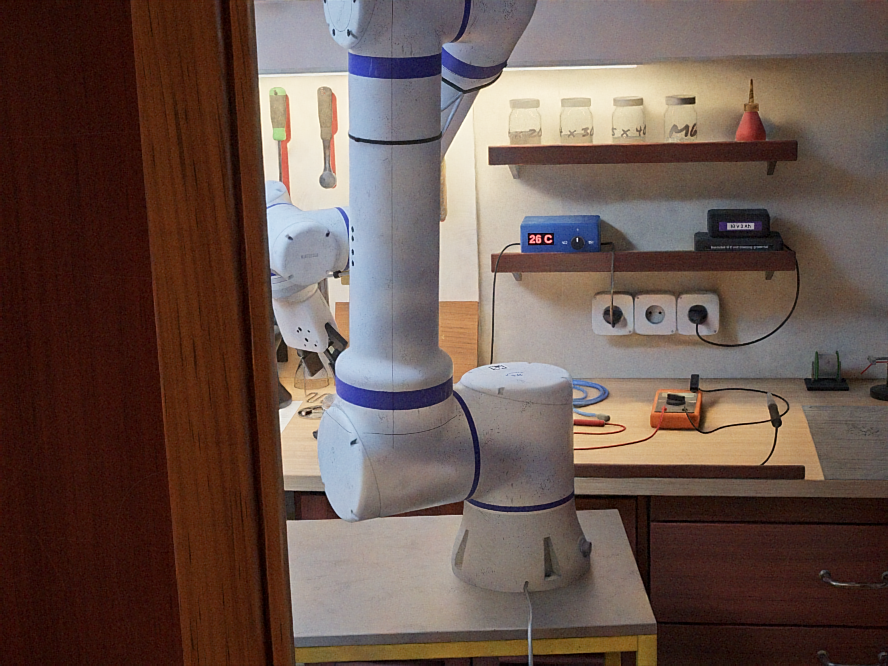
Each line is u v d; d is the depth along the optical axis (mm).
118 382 783
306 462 2588
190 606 795
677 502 2473
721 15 2612
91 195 761
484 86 2007
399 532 2335
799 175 2908
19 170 763
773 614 2496
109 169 756
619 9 2615
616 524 2337
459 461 2019
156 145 739
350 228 1943
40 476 802
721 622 2512
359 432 1971
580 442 2645
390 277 1921
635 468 2446
